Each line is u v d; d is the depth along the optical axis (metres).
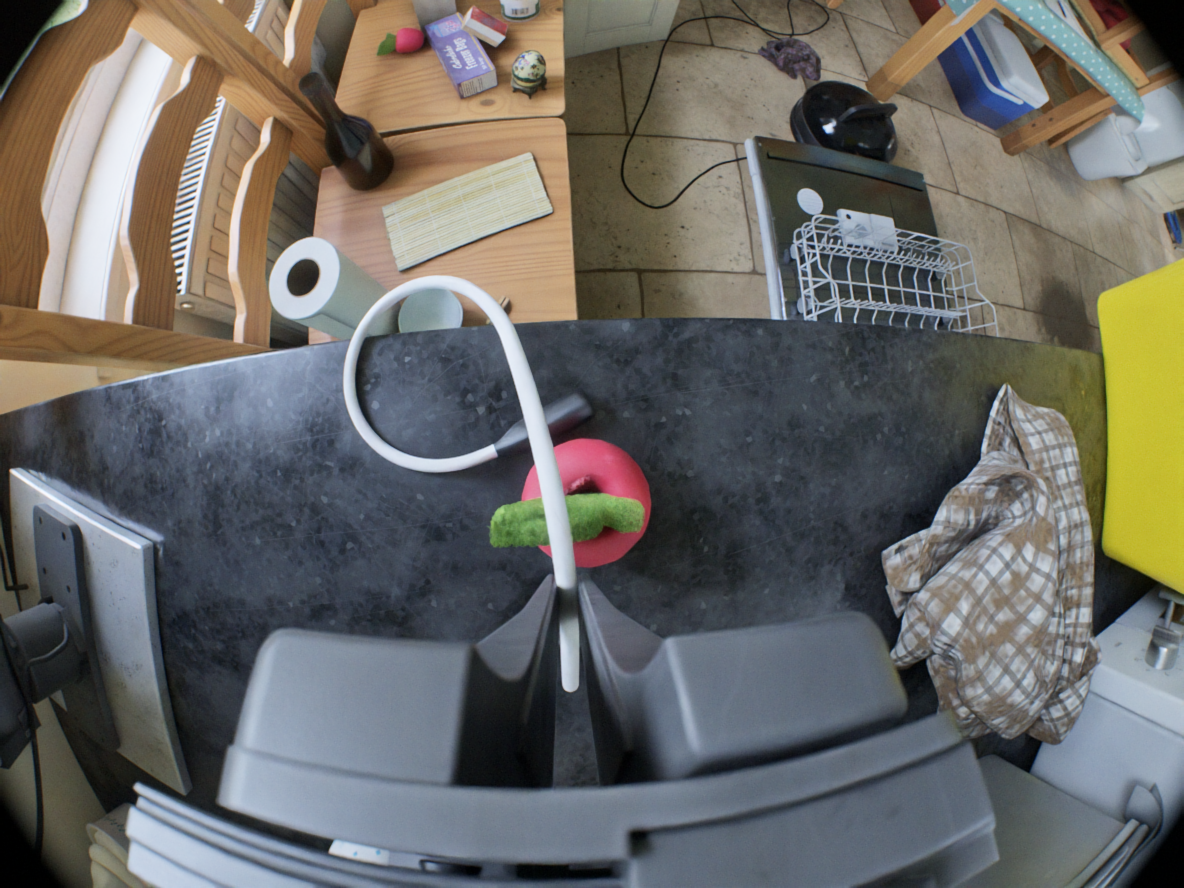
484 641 0.084
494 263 0.653
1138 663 0.192
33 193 0.139
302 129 0.503
